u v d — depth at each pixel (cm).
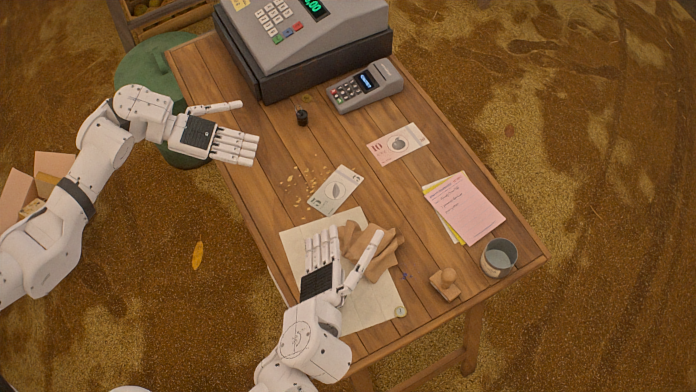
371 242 96.9
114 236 198.8
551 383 171.2
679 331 177.3
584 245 196.0
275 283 179.0
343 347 88.2
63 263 91.3
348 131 127.3
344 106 128.0
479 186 120.0
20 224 89.7
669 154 216.7
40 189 192.6
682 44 254.7
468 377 173.4
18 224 89.4
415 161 123.2
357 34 126.6
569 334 179.5
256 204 118.1
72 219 92.6
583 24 255.9
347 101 128.4
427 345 179.0
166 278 190.7
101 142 95.5
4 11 278.8
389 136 126.4
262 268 192.8
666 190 207.6
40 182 189.3
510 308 184.8
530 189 207.8
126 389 134.5
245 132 127.4
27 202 191.7
